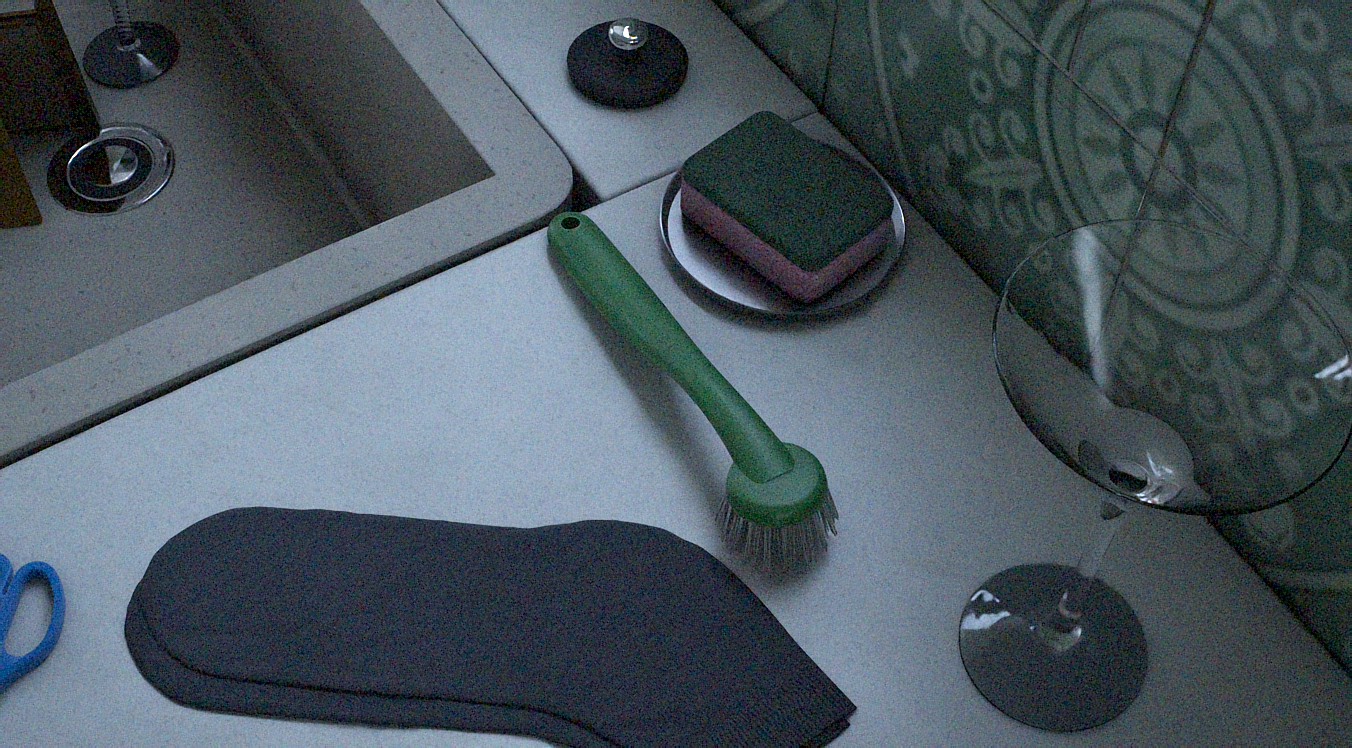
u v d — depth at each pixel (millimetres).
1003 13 713
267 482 715
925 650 683
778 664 671
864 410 755
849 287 794
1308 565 687
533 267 795
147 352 748
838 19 826
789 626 687
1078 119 699
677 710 657
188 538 692
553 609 681
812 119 864
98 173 1053
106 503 704
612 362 764
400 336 766
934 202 820
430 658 665
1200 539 722
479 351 763
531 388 752
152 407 735
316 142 1076
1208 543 721
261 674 656
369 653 664
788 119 864
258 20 1088
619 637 675
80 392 733
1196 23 613
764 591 696
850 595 697
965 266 809
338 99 1001
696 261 799
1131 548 718
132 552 690
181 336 755
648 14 907
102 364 743
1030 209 755
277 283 776
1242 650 690
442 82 862
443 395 748
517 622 676
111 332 981
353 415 739
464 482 721
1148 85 651
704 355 728
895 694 671
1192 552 718
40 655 653
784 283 782
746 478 688
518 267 794
